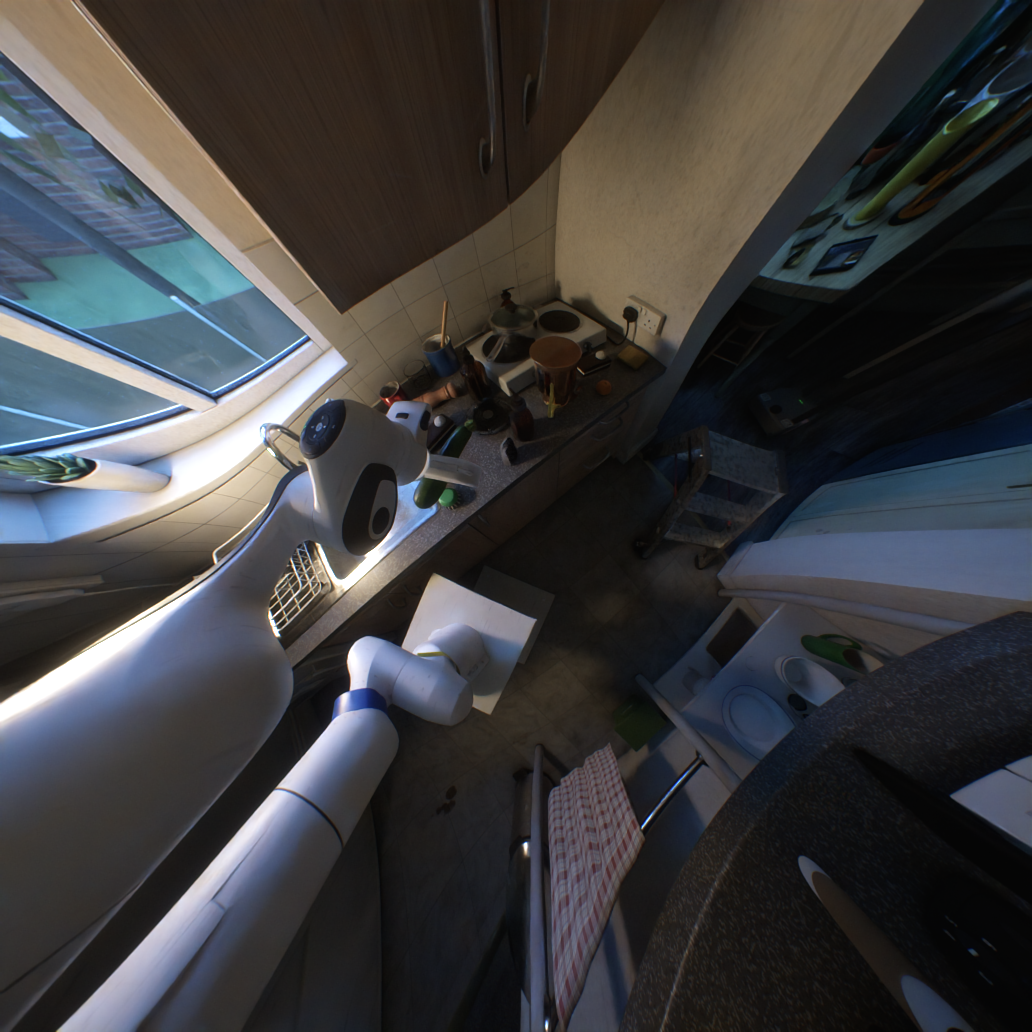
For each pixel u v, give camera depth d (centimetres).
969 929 47.9
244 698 15.8
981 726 53.7
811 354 176.2
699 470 91.9
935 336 168.4
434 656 49.4
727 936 49.7
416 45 29.7
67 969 96.6
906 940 49.2
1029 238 135.3
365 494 26.6
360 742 27.8
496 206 39.0
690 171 48.6
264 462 72.5
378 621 112.7
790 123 42.3
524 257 73.6
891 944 45.5
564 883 69.2
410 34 29.4
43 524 65.4
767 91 42.8
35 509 66.8
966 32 49.5
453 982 117.5
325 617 74.9
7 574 66.1
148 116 39.4
